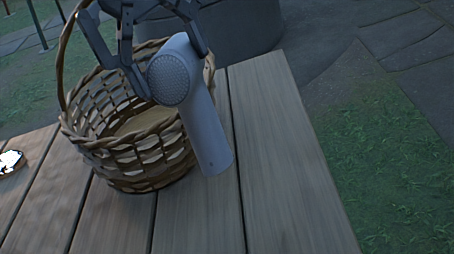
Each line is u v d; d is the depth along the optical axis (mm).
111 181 818
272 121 877
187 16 565
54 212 849
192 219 717
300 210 661
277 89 974
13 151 1054
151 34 3291
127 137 712
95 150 761
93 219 795
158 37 3260
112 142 719
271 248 620
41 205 882
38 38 5852
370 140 2194
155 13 3188
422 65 2601
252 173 765
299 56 3155
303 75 2918
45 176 970
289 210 668
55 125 1171
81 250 737
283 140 815
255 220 673
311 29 3468
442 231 1655
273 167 761
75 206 844
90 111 980
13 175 1018
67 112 881
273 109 912
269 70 1058
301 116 861
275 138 828
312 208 657
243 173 773
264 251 619
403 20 3127
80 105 948
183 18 579
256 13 3249
